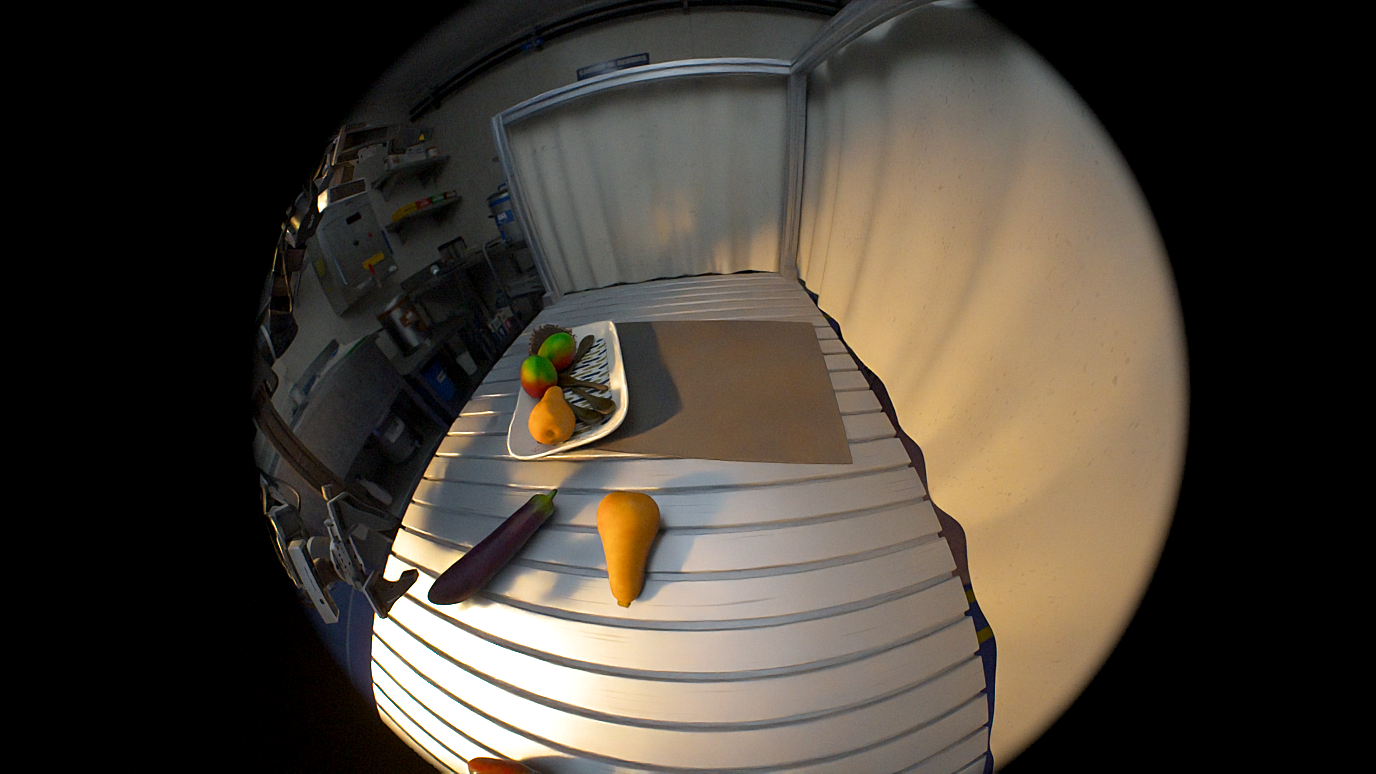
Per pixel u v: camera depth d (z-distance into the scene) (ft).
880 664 0.519
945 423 0.896
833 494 0.967
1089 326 0.273
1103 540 0.185
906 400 1.135
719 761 0.351
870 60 0.647
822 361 1.531
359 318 2.576
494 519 0.947
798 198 1.996
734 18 2.262
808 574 0.768
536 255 2.207
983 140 0.410
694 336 1.789
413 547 0.741
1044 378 0.430
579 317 2.222
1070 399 0.354
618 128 1.586
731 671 0.568
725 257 2.540
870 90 0.784
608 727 0.416
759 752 0.369
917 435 1.073
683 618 0.691
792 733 0.406
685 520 0.936
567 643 0.606
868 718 0.397
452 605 0.609
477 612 0.619
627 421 1.280
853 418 1.229
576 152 1.685
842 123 1.141
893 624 0.602
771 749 0.373
